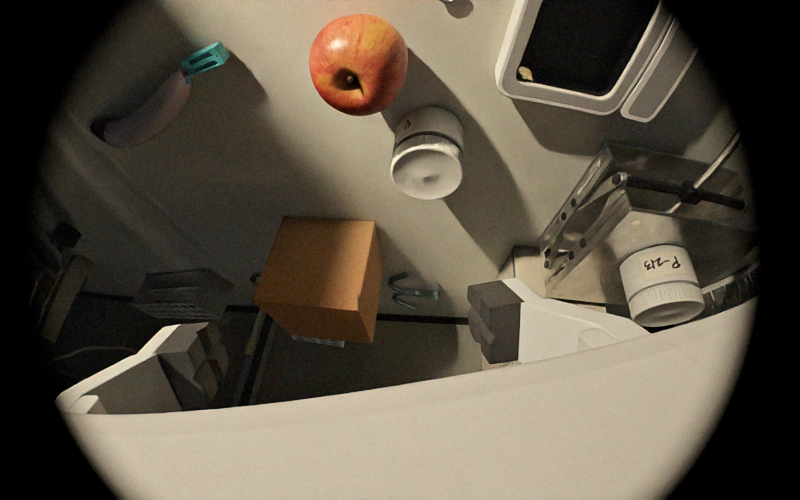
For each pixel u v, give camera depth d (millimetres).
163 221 500
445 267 519
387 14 219
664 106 241
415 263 520
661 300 247
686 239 256
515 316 81
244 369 722
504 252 461
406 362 672
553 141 293
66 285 650
